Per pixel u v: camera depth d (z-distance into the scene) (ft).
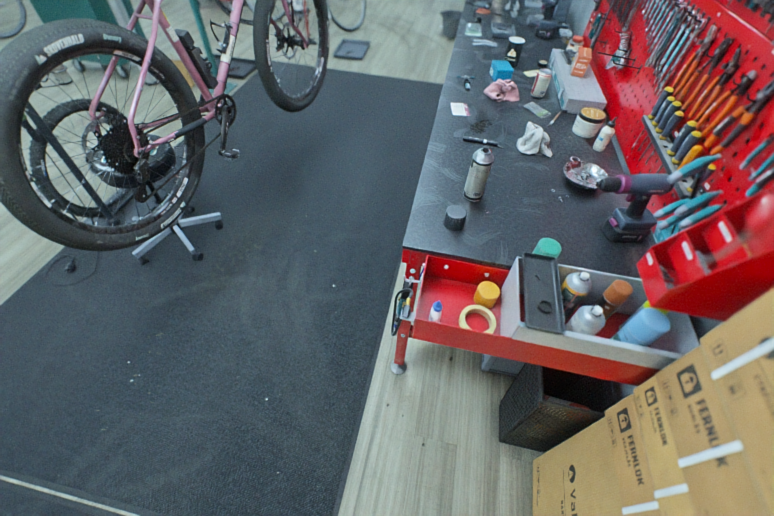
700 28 3.436
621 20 5.274
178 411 5.144
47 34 2.950
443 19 15.136
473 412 5.336
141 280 6.587
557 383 4.609
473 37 7.209
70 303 6.211
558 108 5.388
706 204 2.610
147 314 6.137
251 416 5.143
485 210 3.812
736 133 2.710
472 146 4.608
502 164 4.377
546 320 2.772
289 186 8.516
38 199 3.224
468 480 4.763
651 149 3.950
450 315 3.366
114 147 3.682
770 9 2.624
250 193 8.292
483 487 4.718
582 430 3.790
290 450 4.882
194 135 4.689
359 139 9.970
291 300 6.446
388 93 11.844
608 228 3.579
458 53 6.626
